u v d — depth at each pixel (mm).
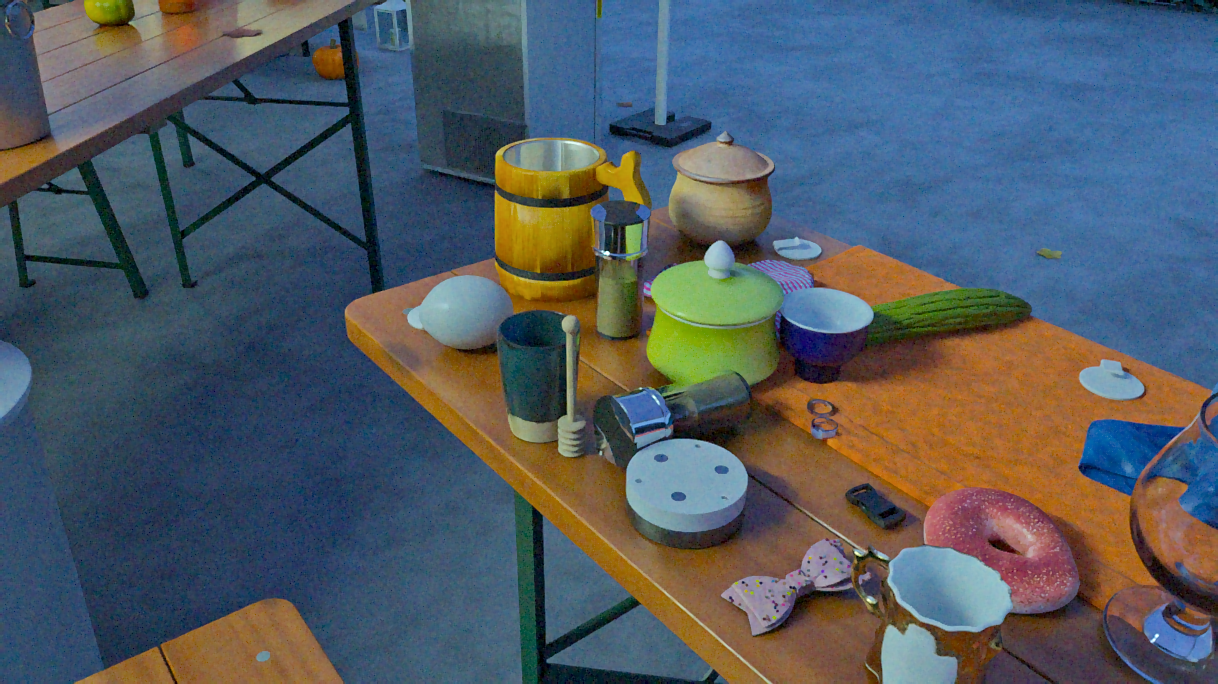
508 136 3151
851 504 655
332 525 1782
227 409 2107
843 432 721
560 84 3183
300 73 4570
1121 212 3183
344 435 2029
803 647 545
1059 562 573
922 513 648
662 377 794
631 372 800
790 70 4750
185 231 2540
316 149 3620
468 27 3049
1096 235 3012
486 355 820
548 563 1702
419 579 1664
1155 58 5102
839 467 691
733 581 590
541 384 678
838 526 635
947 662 472
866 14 6013
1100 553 610
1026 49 5242
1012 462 692
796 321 800
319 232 2948
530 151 925
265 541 1742
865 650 544
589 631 872
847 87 4489
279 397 2151
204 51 1737
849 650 544
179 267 2582
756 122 3994
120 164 3448
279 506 1827
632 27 5560
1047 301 2614
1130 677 530
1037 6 6321
